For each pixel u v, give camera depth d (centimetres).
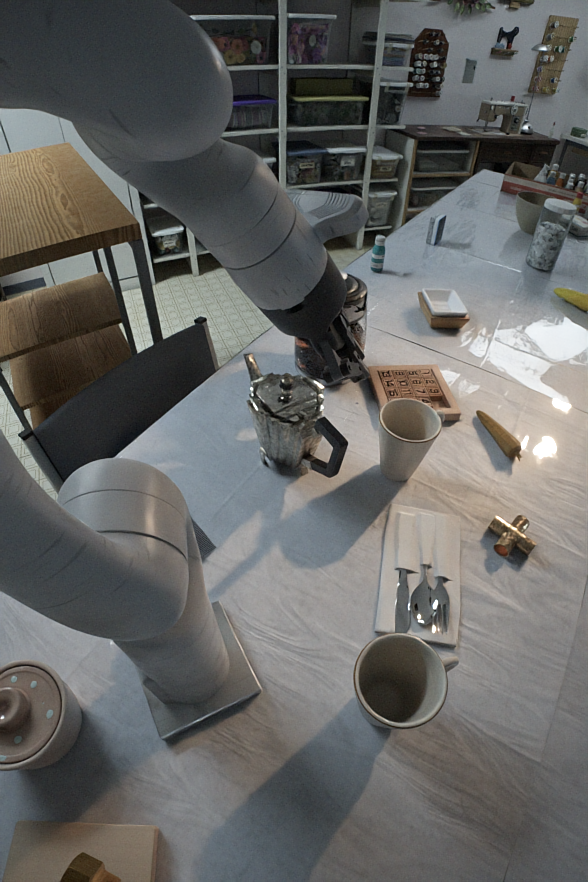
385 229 315.4
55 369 168.5
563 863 38.6
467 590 59.8
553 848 39.5
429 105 272.2
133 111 18.4
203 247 267.4
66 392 160.8
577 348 100.2
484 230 148.0
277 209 28.3
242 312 243.5
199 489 70.5
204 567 61.6
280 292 33.1
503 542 62.0
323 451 76.3
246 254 29.6
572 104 304.3
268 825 41.6
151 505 27.5
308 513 68.0
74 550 20.8
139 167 25.5
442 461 75.3
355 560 62.8
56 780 43.2
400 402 68.0
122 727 47.5
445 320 99.7
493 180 195.8
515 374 92.0
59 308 158.0
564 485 72.2
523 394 87.6
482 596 59.2
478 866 38.8
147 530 26.1
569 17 254.8
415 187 280.6
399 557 62.1
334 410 83.0
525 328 104.7
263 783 44.3
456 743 46.9
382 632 55.6
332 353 39.8
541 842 39.9
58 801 41.9
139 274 90.3
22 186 104.7
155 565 25.0
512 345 99.4
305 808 42.7
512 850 39.5
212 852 39.7
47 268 231.7
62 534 20.1
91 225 82.5
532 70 275.0
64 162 120.0
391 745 47.0
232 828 41.3
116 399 86.9
